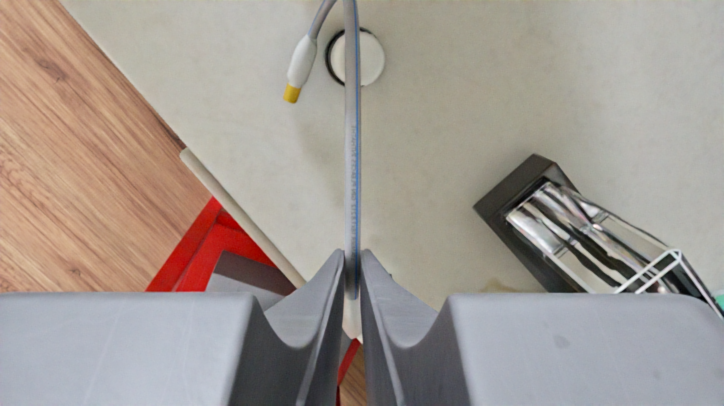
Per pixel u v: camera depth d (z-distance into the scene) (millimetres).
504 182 279
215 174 266
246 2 239
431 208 287
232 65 248
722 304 315
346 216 128
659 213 306
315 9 244
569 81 271
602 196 297
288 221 280
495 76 265
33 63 898
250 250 911
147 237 1033
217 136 259
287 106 258
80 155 962
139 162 979
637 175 295
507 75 266
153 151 975
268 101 256
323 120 263
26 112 924
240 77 251
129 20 236
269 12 242
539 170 261
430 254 297
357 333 166
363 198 280
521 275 310
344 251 140
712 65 277
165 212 1019
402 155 274
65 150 955
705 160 297
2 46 883
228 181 268
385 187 280
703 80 280
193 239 761
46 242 1012
